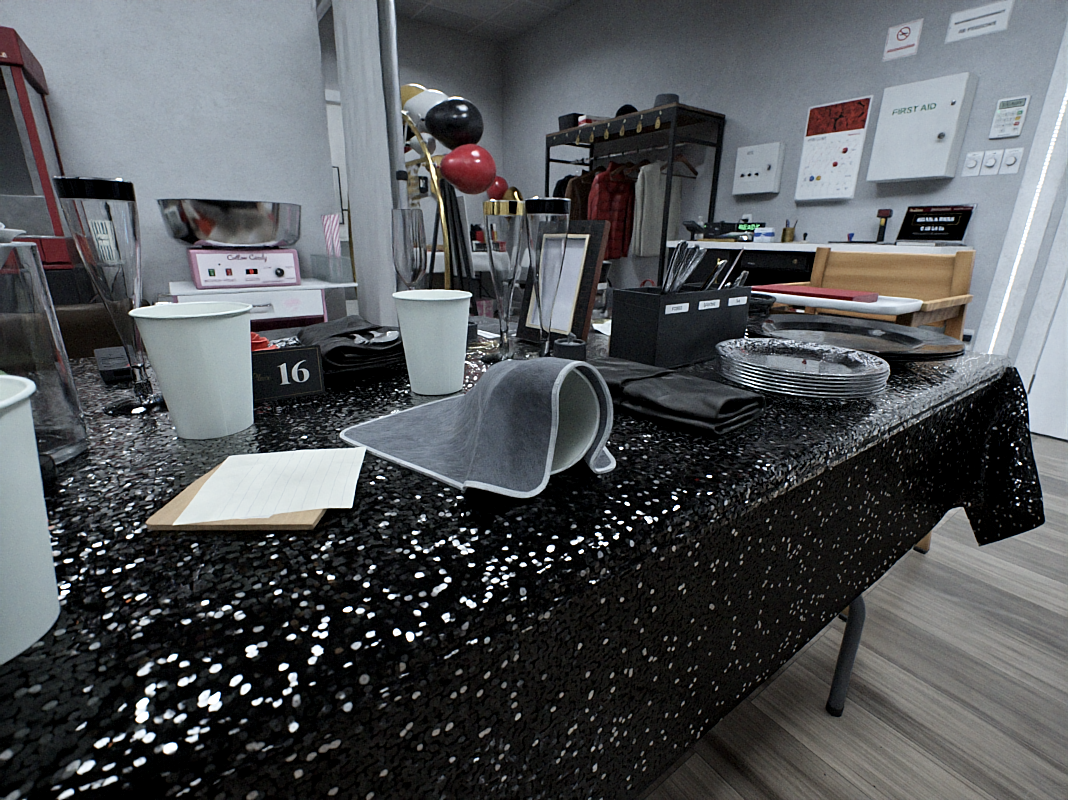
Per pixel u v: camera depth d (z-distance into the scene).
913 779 0.882
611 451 0.425
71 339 0.815
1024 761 0.916
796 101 3.120
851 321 0.941
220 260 1.935
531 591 0.264
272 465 0.380
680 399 0.481
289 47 2.293
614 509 0.333
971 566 1.464
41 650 0.216
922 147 2.532
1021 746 0.943
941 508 0.773
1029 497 0.766
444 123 2.267
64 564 0.273
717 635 0.409
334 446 0.425
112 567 0.271
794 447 0.437
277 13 2.236
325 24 4.463
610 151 4.441
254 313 2.008
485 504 0.338
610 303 4.391
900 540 0.673
